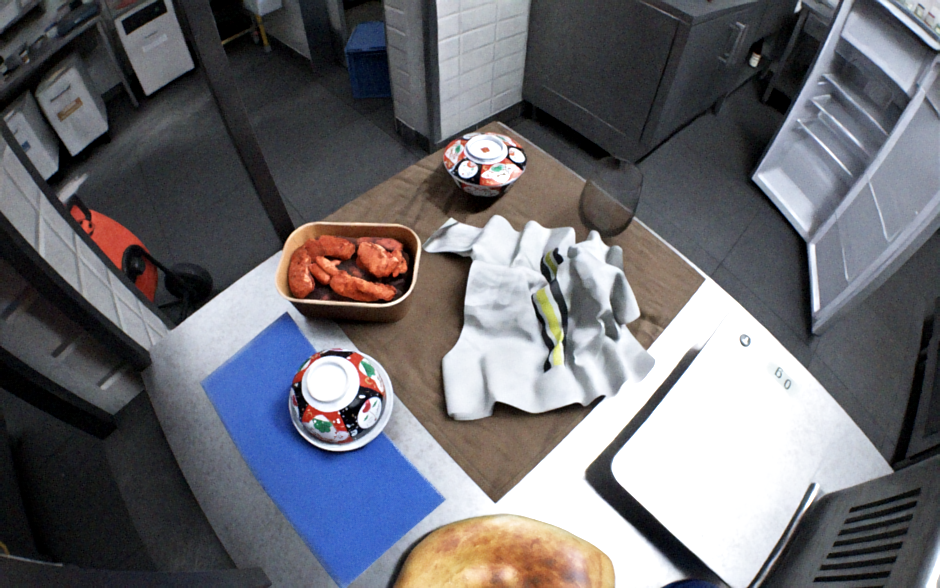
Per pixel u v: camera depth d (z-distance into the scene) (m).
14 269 0.265
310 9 2.050
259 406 0.452
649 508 0.361
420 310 0.525
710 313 0.530
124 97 2.499
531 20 1.656
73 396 0.406
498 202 0.617
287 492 0.404
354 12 2.737
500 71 1.807
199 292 1.504
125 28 1.856
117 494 1.111
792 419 0.400
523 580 0.349
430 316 0.521
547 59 1.750
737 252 1.726
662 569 0.368
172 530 0.421
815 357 1.456
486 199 0.619
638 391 0.475
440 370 0.486
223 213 1.788
